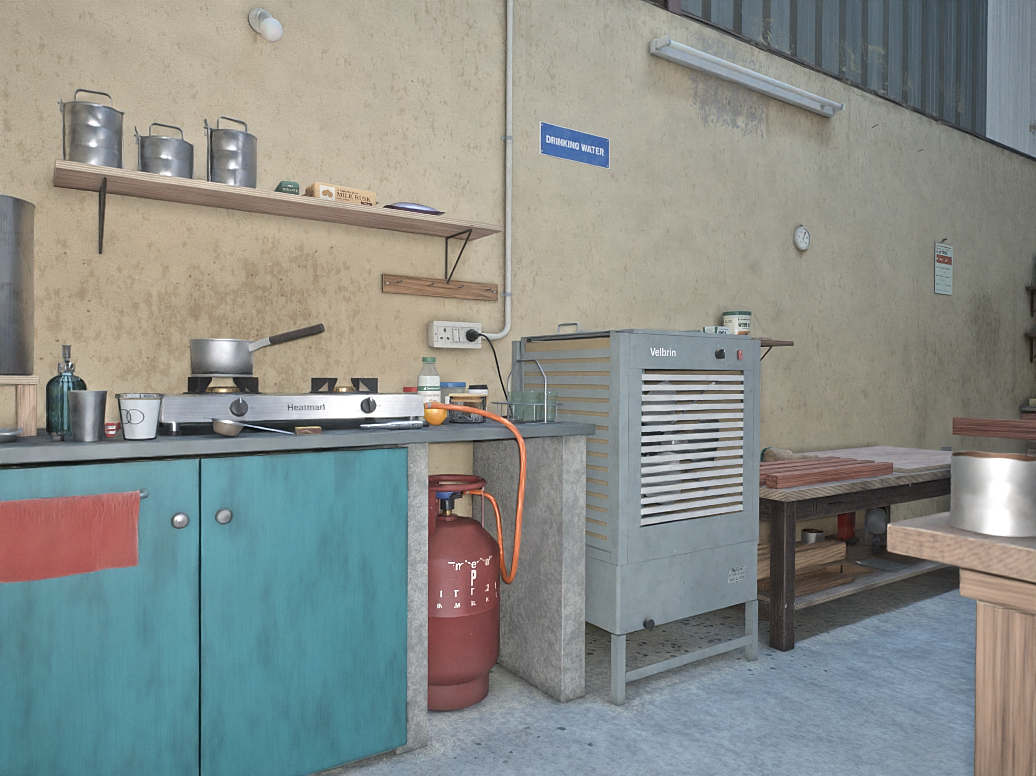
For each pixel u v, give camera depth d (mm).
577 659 2072
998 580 905
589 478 2146
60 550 1282
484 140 2475
